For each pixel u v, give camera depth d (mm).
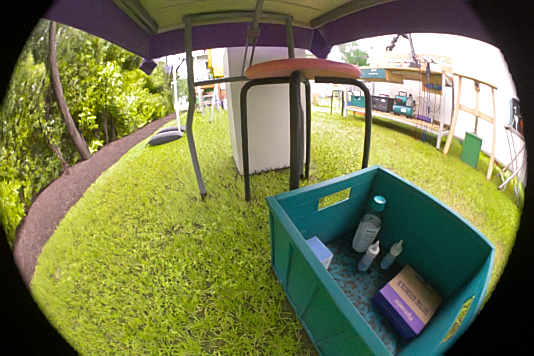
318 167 848
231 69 602
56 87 648
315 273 142
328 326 127
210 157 1013
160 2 237
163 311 223
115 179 837
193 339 174
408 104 1225
